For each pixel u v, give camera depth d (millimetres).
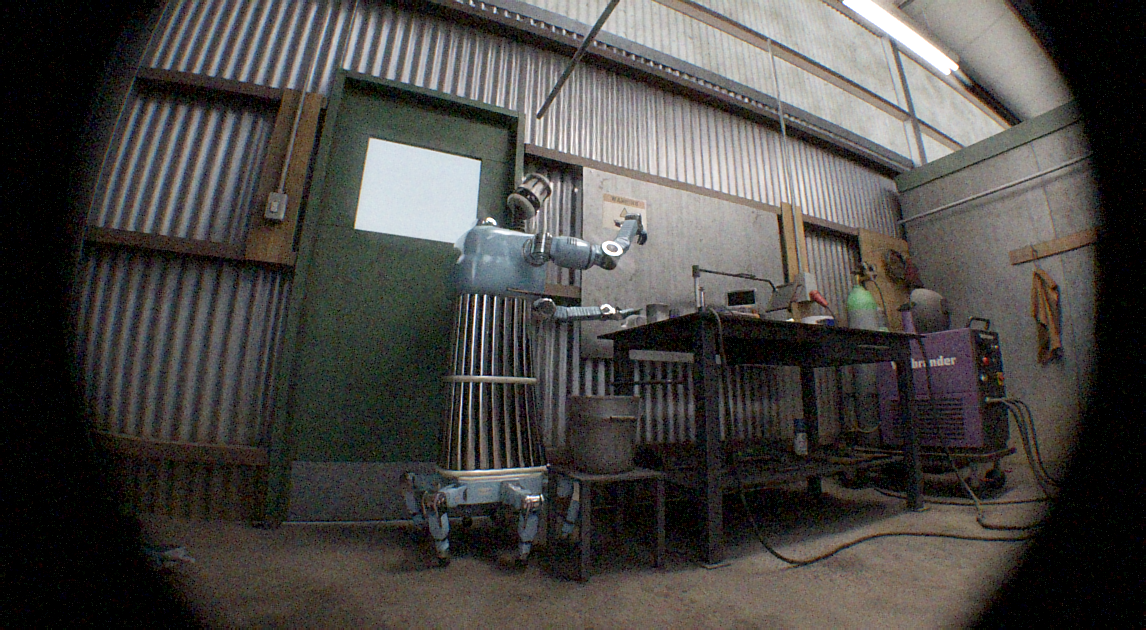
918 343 2476
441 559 1409
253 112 2029
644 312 2556
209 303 1793
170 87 1824
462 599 1181
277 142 1929
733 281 2895
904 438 2116
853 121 4224
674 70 3299
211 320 1774
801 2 4371
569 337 2456
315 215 1956
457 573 1369
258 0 2139
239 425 1732
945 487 2435
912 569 1285
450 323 1808
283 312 1915
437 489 1701
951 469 2955
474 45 2618
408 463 1961
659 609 1147
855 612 1048
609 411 1539
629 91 3064
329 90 2207
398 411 1995
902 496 2266
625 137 2936
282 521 1699
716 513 1510
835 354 1937
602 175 2648
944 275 3630
